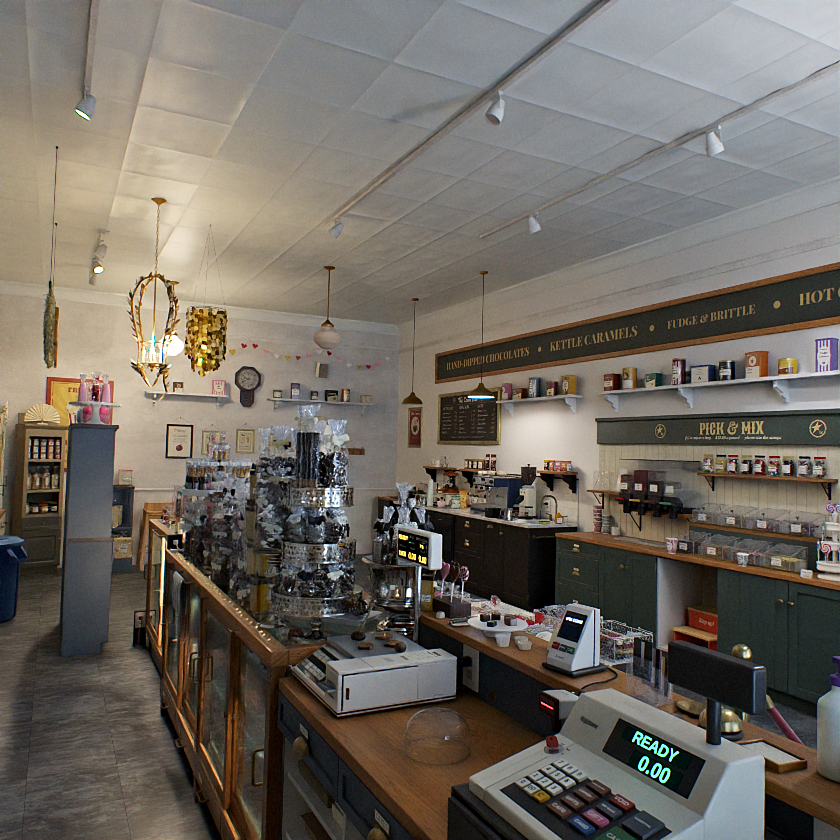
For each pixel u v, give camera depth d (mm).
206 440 10181
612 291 7186
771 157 4745
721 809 1115
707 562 5322
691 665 1234
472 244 6921
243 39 3530
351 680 1938
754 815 1148
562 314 7886
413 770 1633
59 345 9364
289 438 10741
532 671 1841
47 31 3490
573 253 7142
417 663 2036
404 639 2327
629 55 3585
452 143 4662
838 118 4185
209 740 3337
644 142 4572
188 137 4668
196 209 6081
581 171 5071
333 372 11088
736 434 5731
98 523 5606
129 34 3507
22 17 3384
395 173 5101
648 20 3281
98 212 6240
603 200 5630
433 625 2321
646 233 6450
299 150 4828
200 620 3334
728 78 3780
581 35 3424
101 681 4932
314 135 4595
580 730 1381
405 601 2485
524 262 7538
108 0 3243
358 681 1947
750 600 4995
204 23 3404
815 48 3485
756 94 3927
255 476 2799
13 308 9135
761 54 3537
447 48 3559
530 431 8326
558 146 4663
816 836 1179
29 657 5435
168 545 4391
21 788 3390
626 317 6967
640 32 3383
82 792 3366
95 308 9572
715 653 1211
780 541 5158
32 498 9060
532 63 3614
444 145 4697
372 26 3390
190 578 3597
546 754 1349
